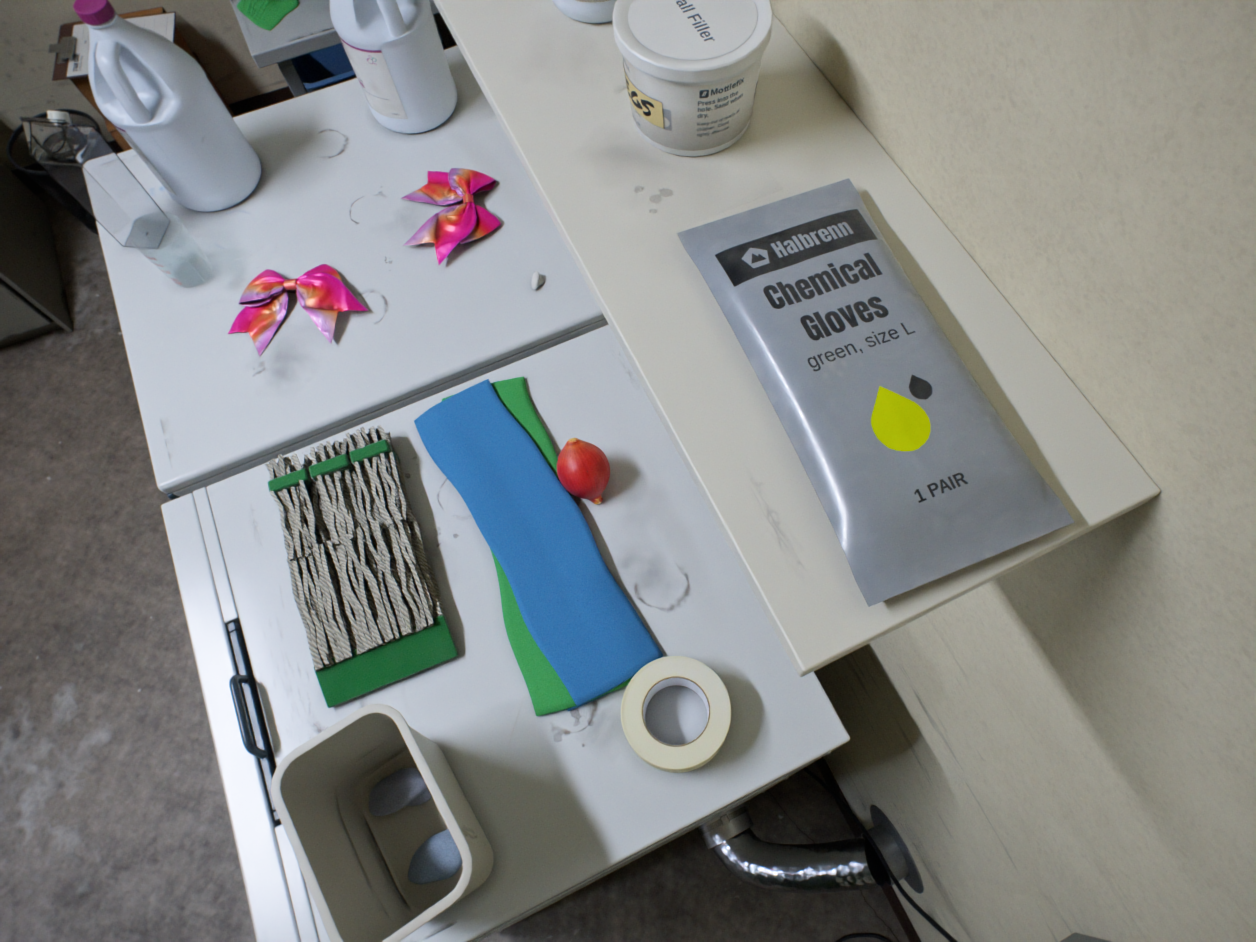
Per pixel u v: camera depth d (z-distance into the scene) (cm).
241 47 253.8
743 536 48.1
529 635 98.4
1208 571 48.2
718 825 161.4
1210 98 36.4
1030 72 45.2
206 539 105.7
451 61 143.7
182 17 240.0
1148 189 41.2
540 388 114.6
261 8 163.0
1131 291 44.9
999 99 48.2
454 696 96.6
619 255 57.3
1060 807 79.5
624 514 106.2
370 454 105.0
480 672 97.8
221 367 117.0
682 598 101.2
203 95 116.4
